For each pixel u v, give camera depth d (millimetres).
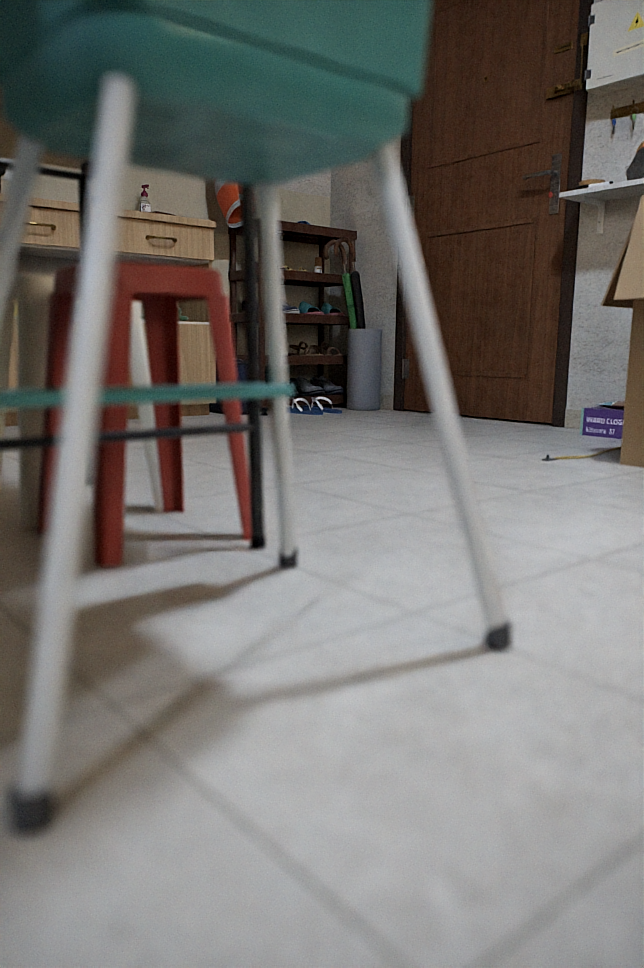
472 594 1010
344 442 2602
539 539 1305
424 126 3604
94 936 420
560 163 3061
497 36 3237
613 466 2129
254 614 926
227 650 816
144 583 1042
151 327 1383
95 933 422
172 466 1471
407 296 751
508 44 3199
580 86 2940
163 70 553
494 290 3386
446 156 3519
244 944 415
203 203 3696
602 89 2838
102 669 765
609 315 2967
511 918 436
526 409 3318
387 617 921
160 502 1497
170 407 1438
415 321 754
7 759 598
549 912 441
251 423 1187
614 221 2912
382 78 672
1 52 665
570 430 3061
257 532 1212
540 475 1965
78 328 534
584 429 2887
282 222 3651
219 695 711
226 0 565
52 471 1322
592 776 582
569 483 1852
